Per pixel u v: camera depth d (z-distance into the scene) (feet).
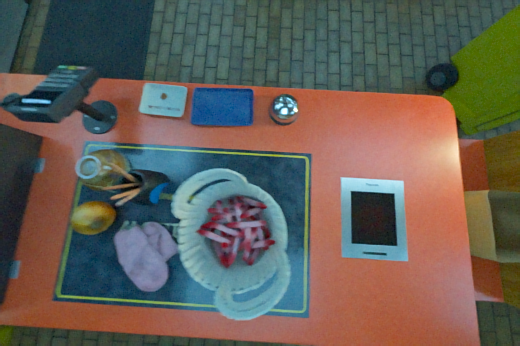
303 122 1.734
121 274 1.531
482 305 4.241
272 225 1.479
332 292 1.511
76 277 1.528
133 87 1.792
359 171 1.662
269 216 1.522
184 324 1.478
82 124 1.736
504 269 2.419
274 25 5.375
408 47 5.256
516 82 3.718
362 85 5.080
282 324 1.476
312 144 1.701
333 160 1.678
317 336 1.463
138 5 5.458
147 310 1.494
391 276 1.528
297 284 1.516
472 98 4.440
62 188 1.645
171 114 1.728
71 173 1.665
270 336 1.463
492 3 5.471
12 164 1.508
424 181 1.647
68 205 1.622
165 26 5.378
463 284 1.518
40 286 1.523
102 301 1.500
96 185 1.505
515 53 3.551
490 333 4.154
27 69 5.178
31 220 1.604
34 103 1.230
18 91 1.788
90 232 1.411
